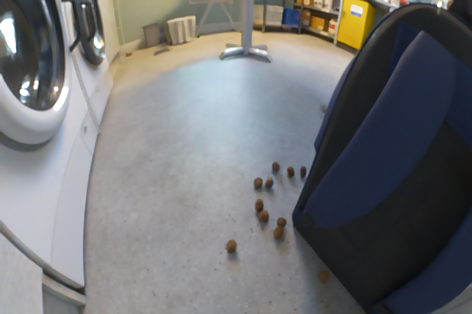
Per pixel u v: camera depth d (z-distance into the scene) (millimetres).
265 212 369
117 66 1342
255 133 597
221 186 443
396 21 85
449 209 75
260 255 327
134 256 298
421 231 111
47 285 107
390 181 102
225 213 391
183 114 674
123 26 1613
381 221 165
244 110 699
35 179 151
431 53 59
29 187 128
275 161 477
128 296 238
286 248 336
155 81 948
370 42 121
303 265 308
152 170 469
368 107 151
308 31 3175
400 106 86
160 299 250
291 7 2863
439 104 59
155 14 1793
